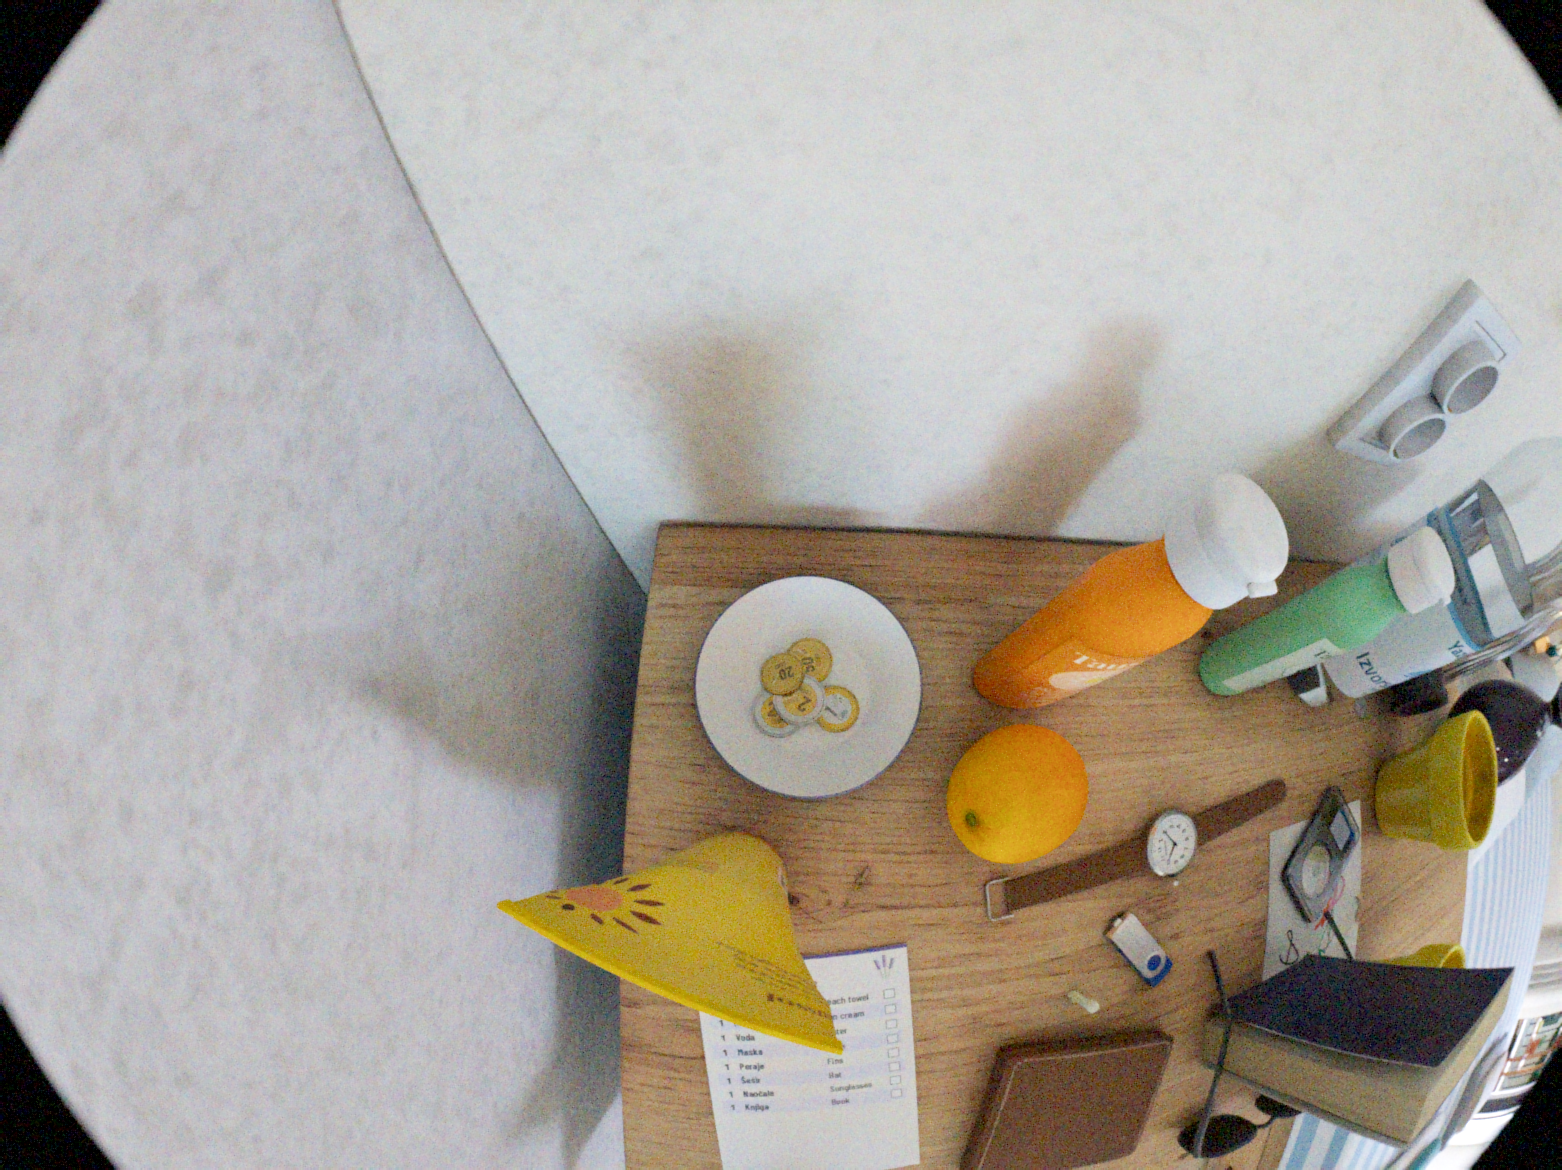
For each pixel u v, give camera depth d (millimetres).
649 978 83
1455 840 128
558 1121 173
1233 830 230
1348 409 160
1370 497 218
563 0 67
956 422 221
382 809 120
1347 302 111
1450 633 131
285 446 86
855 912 227
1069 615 169
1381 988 101
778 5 75
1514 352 66
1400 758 210
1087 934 215
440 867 144
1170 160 95
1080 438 221
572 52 82
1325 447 189
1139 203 111
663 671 275
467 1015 135
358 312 103
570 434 236
